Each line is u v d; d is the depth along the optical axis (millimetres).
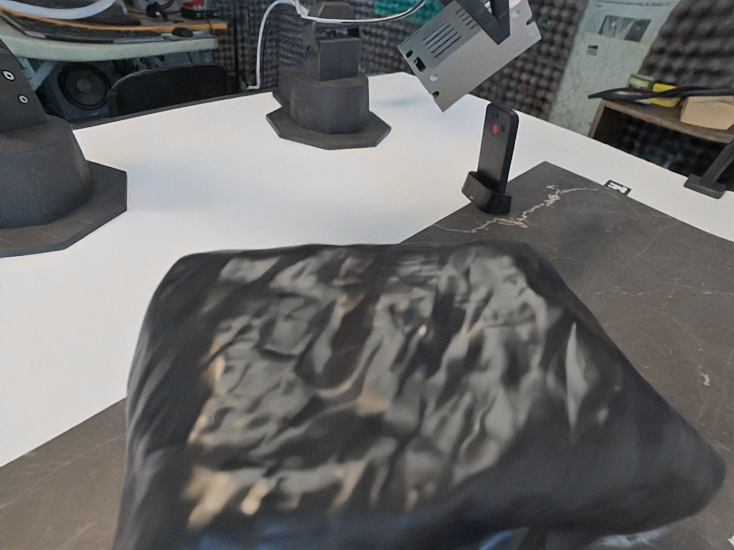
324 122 658
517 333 193
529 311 201
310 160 607
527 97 1981
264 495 129
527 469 148
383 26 2359
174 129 640
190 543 119
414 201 547
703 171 1616
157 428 148
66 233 394
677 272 488
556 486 149
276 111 725
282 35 2930
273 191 523
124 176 492
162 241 417
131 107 1157
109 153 556
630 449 160
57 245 382
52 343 303
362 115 685
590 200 614
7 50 388
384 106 852
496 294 210
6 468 234
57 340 306
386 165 626
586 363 181
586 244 510
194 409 149
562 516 155
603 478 154
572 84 1842
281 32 2904
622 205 617
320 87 629
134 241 411
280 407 157
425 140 727
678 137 1630
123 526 132
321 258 214
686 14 1499
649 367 357
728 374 361
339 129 670
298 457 141
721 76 1499
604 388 174
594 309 412
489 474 143
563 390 172
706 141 1572
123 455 245
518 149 748
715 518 260
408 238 473
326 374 175
